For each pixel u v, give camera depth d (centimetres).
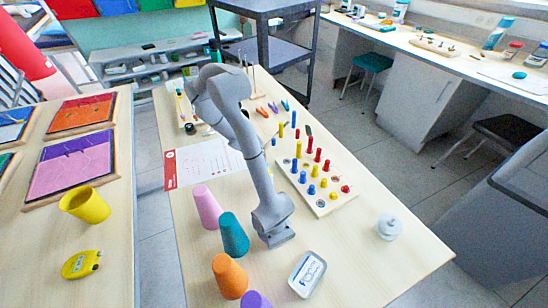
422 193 158.3
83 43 201.5
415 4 189.8
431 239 63.3
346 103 242.8
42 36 217.8
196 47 244.7
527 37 139.7
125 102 108.3
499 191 90.8
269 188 53.9
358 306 52.4
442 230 121.4
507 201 90.2
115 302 49.0
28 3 388.0
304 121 103.8
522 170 85.5
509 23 137.8
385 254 60.6
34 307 49.0
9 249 58.2
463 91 144.7
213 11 174.0
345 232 65.3
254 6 143.4
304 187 74.0
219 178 80.7
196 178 80.8
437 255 60.2
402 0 192.1
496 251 102.4
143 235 139.9
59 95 267.8
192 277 57.4
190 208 72.0
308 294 52.0
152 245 135.2
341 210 70.5
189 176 81.5
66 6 169.7
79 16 176.0
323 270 55.5
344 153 88.5
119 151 82.3
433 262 59.0
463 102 157.1
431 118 158.0
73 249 57.5
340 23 202.6
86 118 94.2
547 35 132.8
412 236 64.0
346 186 71.9
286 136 96.5
